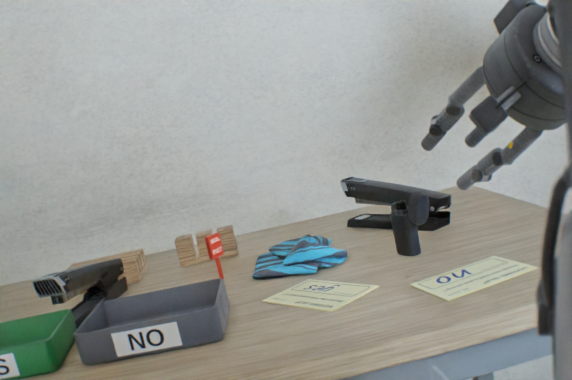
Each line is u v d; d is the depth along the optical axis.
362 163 1.063
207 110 1.034
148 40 1.013
